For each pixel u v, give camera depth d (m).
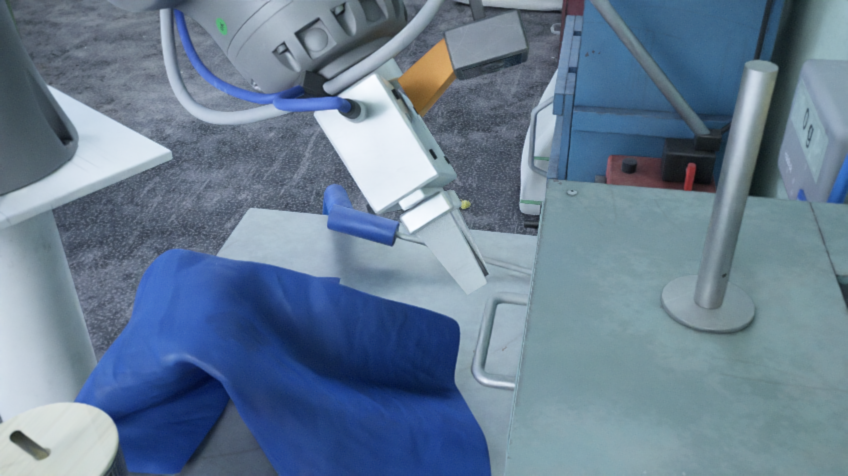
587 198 0.645
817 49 1.393
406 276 0.732
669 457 0.432
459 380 0.624
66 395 1.156
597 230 0.608
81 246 2.237
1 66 0.915
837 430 0.448
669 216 0.623
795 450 0.436
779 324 0.520
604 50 1.472
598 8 1.325
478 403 0.604
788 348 0.501
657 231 0.606
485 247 0.768
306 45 0.433
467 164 2.597
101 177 0.963
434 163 0.410
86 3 3.882
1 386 1.124
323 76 0.446
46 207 0.922
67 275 1.114
